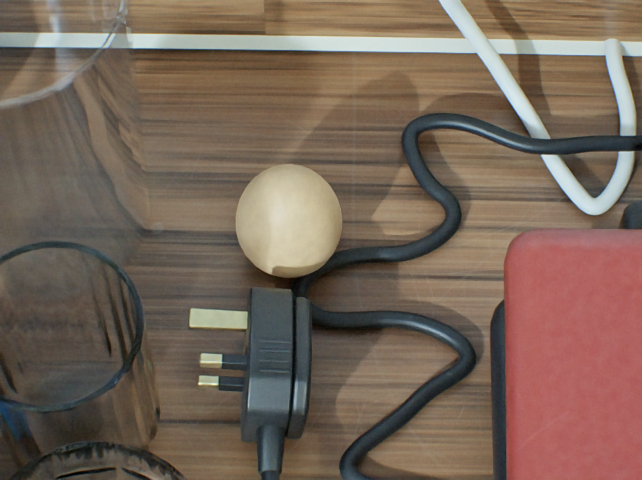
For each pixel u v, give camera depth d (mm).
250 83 821
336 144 807
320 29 822
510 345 668
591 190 797
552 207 794
